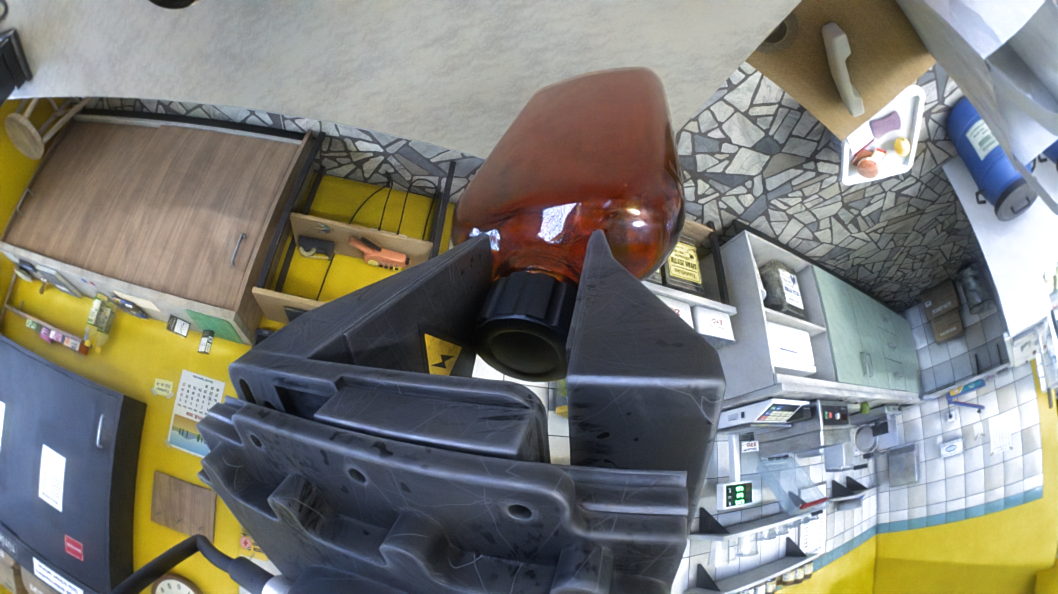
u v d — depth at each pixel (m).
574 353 0.056
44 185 0.819
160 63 0.237
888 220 1.614
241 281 1.122
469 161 1.622
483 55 0.284
